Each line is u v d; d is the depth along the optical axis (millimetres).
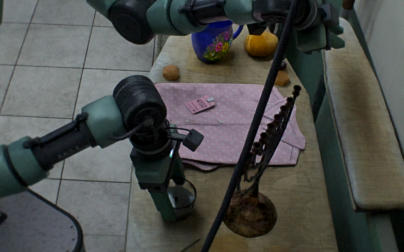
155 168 888
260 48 1348
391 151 983
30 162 793
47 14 2896
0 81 2517
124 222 2070
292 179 1135
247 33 1456
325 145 1627
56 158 816
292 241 1031
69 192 2136
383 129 1020
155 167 890
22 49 2685
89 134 813
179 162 1008
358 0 1387
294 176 1141
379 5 1241
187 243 1007
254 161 878
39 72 2584
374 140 999
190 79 1312
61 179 2176
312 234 1046
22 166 791
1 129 2318
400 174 948
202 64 1352
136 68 2668
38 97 2471
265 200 1059
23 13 2884
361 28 1357
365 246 1248
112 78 2604
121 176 2217
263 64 1376
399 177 942
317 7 917
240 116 1228
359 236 1293
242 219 1030
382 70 1210
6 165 786
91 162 2250
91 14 2929
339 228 1448
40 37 2761
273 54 1407
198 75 1325
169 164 919
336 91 1081
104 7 1036
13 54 2653
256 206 1026
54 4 2962
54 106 2443
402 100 1095
